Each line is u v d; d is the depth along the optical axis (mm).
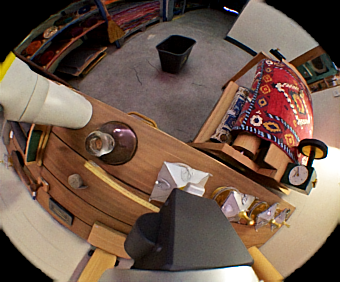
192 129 1067
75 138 236
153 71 1025
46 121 122
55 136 233
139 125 241
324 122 255
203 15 960
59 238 171
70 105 155
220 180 253
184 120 1061
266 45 652
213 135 811
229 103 874
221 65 1045
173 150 246
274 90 316
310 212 174
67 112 155
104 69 997
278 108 296
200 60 1034
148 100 1040
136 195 230
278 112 294
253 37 656
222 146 380
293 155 281
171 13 751
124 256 238
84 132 236
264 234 282
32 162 190
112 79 1011
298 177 208
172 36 657
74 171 240
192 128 1067
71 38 358
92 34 643
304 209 229
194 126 1067
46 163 234
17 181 198
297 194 343
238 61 1049
